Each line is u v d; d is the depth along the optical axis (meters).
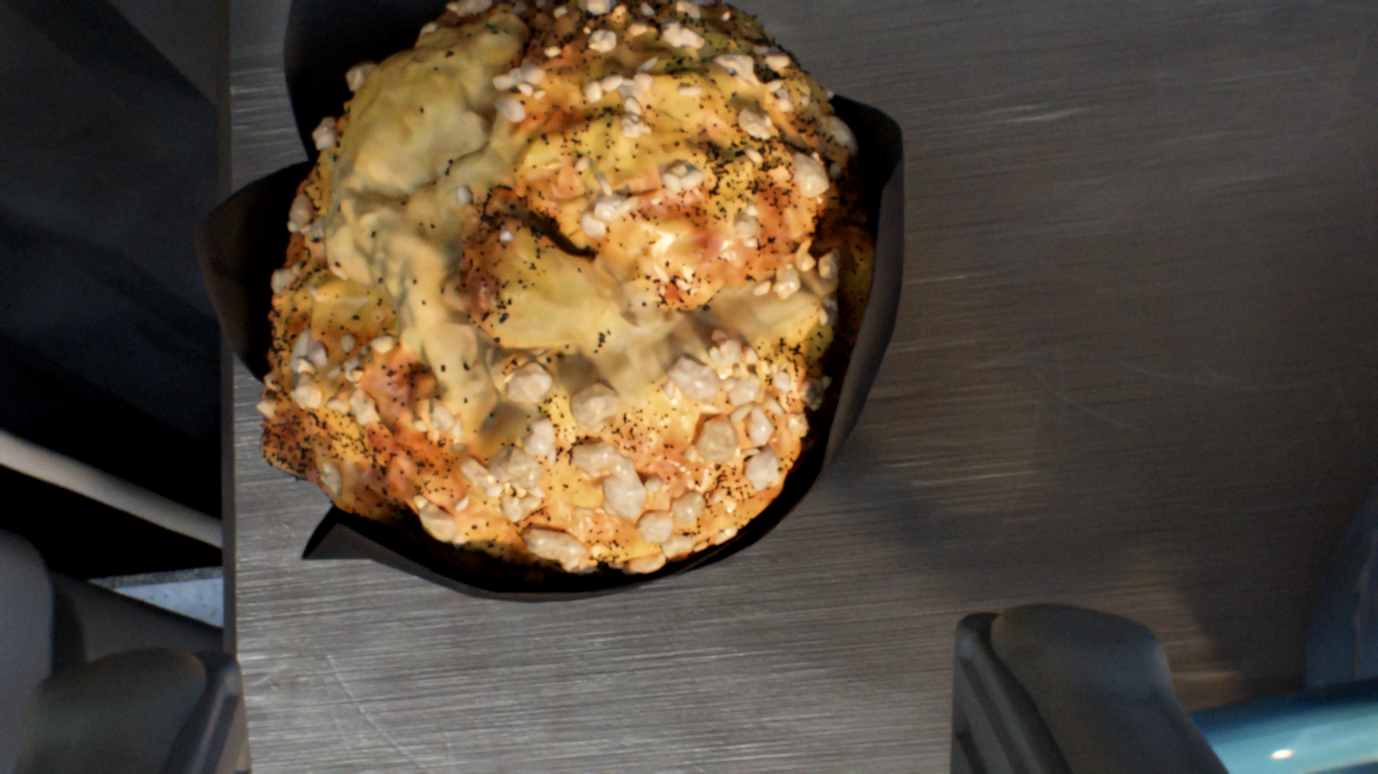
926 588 0.302
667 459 0.235
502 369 0.231
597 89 0.233
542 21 0.249
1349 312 0.301
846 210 0.246
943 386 0.309
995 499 0.304
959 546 0.303
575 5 0.245
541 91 0.233
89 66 0.551
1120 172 0.313
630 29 0.240
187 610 1.279
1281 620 0.292
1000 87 0.320
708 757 0.302
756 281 0.236
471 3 0.255
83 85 0.562
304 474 0.254
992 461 0.305
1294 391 0.300
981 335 0.310
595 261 0.232
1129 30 0.318
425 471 0.239
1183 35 0.316
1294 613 0.292
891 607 0.303
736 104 0.238
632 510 0.233
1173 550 0.297
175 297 0.707
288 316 0.250
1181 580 0.296
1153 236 0.309
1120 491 0.301
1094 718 0.119
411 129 0.237
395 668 0.314
